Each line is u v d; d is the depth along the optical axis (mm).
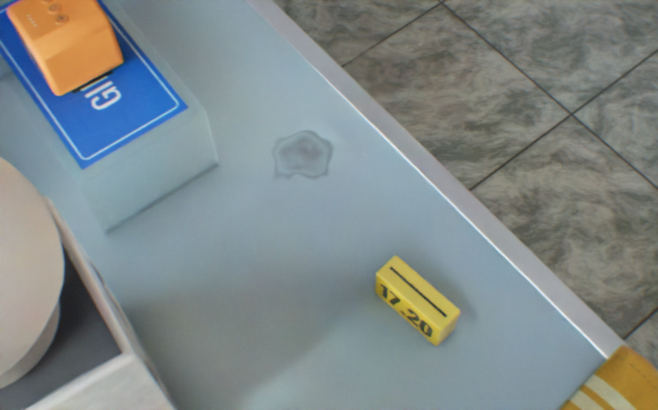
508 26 1537
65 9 650
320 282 701
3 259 370
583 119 1433
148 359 614
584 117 1435
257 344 676
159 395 537
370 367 665
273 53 822
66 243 505
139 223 733
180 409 652
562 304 686
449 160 1399
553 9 1554
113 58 684
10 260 373
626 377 642
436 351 670
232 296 697
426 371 662
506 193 1366
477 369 662
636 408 636
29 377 462
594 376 651
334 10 1566
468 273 702
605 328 675
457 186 743
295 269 708
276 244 720
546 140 1414
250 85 803
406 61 1503
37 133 782
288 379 661
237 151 767
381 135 772
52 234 411
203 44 830
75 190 751
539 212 1347
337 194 742
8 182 392
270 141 771
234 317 688
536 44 1515
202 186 750
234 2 855
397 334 677
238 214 735
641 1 1559
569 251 1312
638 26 1530
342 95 794
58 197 748
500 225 723
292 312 689
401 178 749
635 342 1237
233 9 851
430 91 1469
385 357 668
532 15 1548
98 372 466
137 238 726
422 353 669
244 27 839
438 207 733
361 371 663
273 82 804
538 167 1388
